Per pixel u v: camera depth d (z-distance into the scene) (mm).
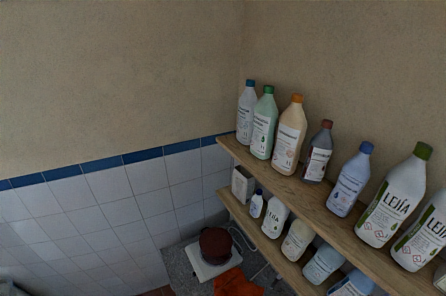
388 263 240
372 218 290
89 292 861
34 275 551
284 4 537
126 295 1106
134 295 1166
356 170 337
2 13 231
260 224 726
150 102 694
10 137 388
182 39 658
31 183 486
